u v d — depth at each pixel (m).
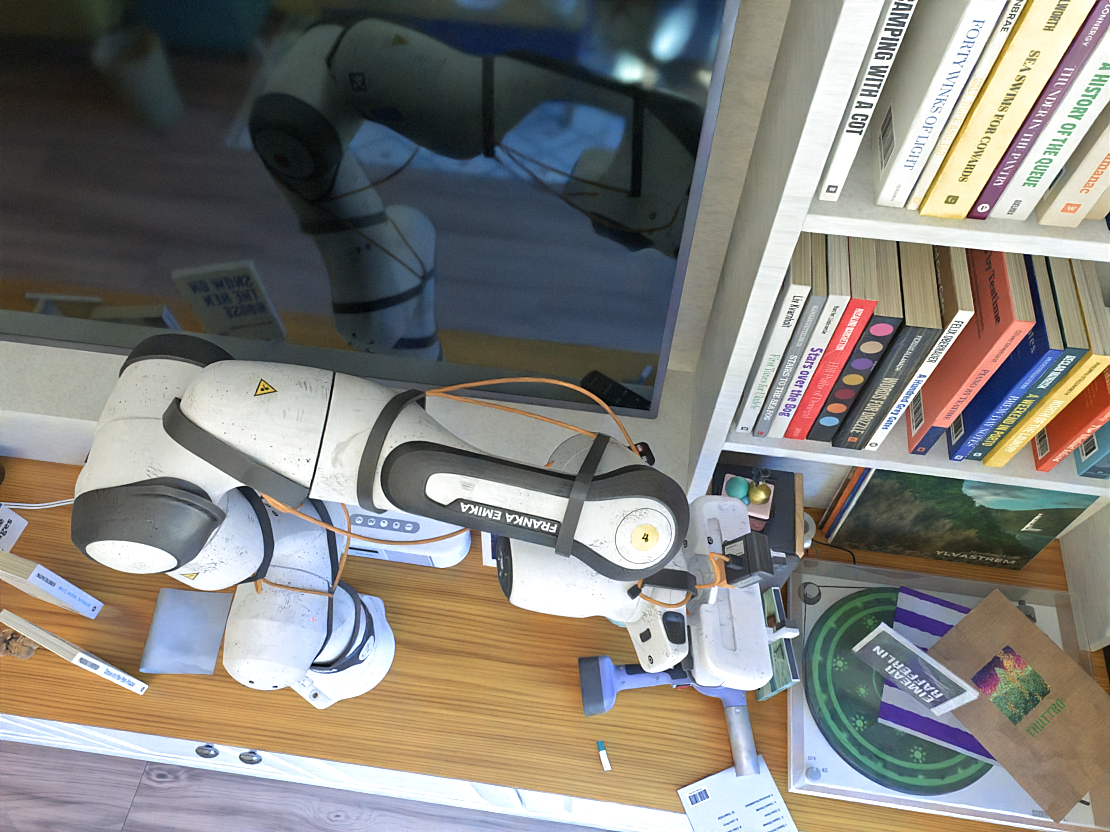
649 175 0.680
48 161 0.766
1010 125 0.516
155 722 1.227
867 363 0.755
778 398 0.818
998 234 0.581
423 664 1.273
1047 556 1.372
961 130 0.529
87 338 1.037
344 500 0.670
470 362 0.963
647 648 0.779
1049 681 1.155
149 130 0.714
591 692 1.186
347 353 0.983
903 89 0.560
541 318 0.870
